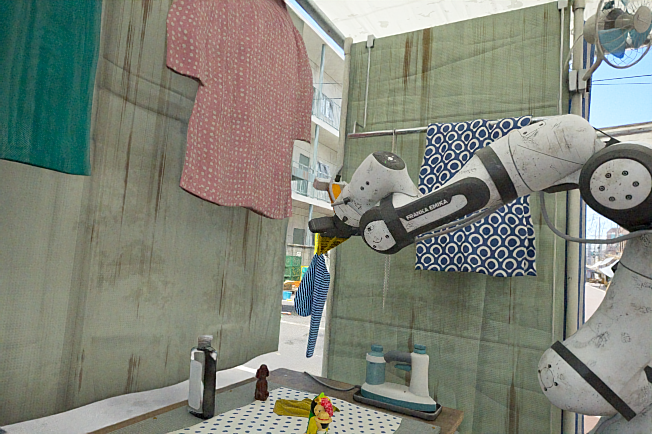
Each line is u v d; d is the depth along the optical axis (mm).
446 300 1265
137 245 993
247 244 1320
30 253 788
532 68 1221
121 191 955
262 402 966
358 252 1429
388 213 773
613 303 630
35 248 794
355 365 1387
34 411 795
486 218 1133
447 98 1334
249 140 1089
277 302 1487
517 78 1240
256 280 1381
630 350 602
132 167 979
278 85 1201
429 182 1224
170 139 1057
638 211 545
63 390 838
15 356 771
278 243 1493
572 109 1166
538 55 1216
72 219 846
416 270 1323
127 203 969
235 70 1059
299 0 1485
